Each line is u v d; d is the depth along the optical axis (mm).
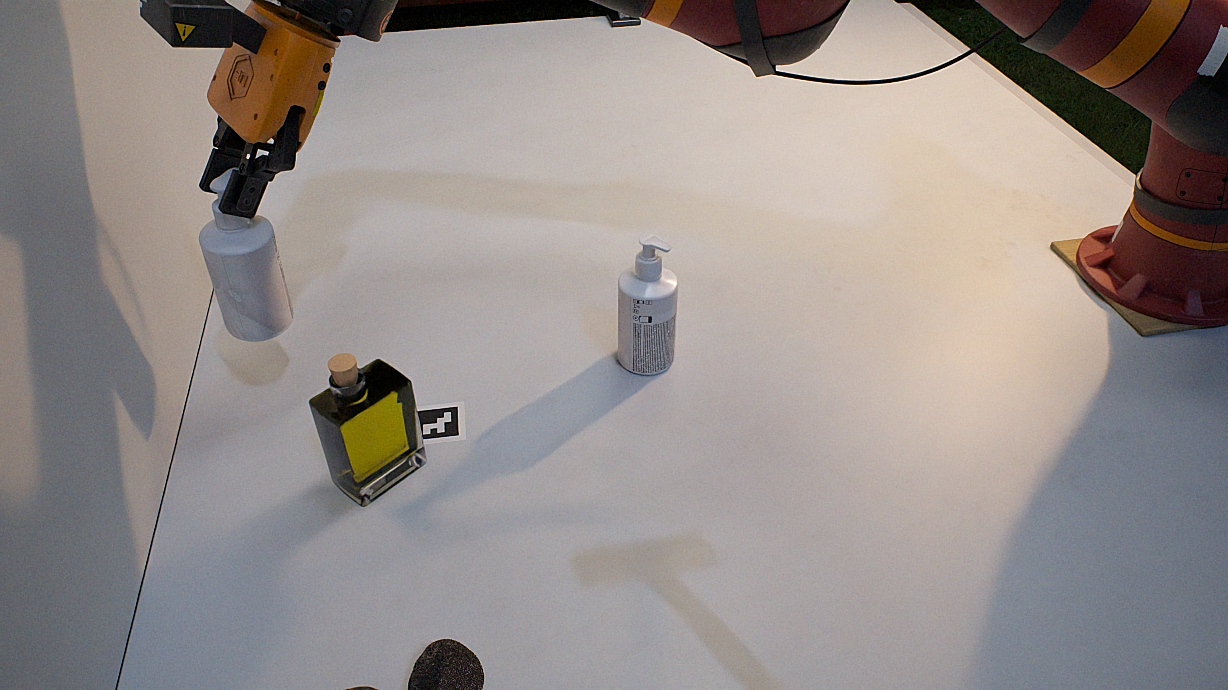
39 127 717
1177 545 826
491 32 1809
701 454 917
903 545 828
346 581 801
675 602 782
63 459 685
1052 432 938
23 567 609
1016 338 1057
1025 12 775
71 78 791
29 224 680
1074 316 1088
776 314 1095
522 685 723
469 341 1058
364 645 752
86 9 846
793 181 1343
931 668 733
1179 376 1004
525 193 1320
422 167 1382
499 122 1499
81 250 766
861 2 1931
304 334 1070
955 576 801
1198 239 1032
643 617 771
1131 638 753
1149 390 987
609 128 1480
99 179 824
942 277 1152
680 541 833
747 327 1076
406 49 1744
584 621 768
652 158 1400
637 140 1447
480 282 1149
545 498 873
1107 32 762
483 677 705
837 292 1128
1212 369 1013
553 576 804
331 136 1463
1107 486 881
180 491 883
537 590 792
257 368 1023
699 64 1680
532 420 956
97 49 860
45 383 673
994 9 793
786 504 866
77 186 774
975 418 955
